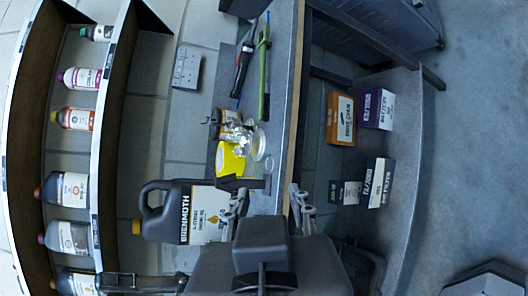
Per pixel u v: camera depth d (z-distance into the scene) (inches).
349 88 40.25
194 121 29.83
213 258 4.96
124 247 25.76
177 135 28.90
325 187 39.98
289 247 4.08
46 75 19.34
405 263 34.98
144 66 26.59
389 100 30.04
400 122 29.60
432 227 31.57
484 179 24.02
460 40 27.56
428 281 29.39
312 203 38.95
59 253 21.33
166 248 28.28
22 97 14.91
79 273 18.68
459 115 28.99
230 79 31.30
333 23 20.27
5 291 13.76
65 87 22.03
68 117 17.81
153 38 26.85
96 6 22.77
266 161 17.91
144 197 20.60
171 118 28.49
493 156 22.87
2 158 12.34
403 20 24.74
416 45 30.14
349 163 38.85
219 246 5.45
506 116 20.74
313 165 38.57
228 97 31.26
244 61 24.05
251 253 4.08
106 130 19.41
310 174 38.34
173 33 27.63
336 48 37.42
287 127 16.01
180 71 27.29
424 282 30.07
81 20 21.06
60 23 19.05
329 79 37.39
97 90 19.84
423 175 34.96
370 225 32.65
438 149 32.59
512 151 19.65
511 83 19.33
